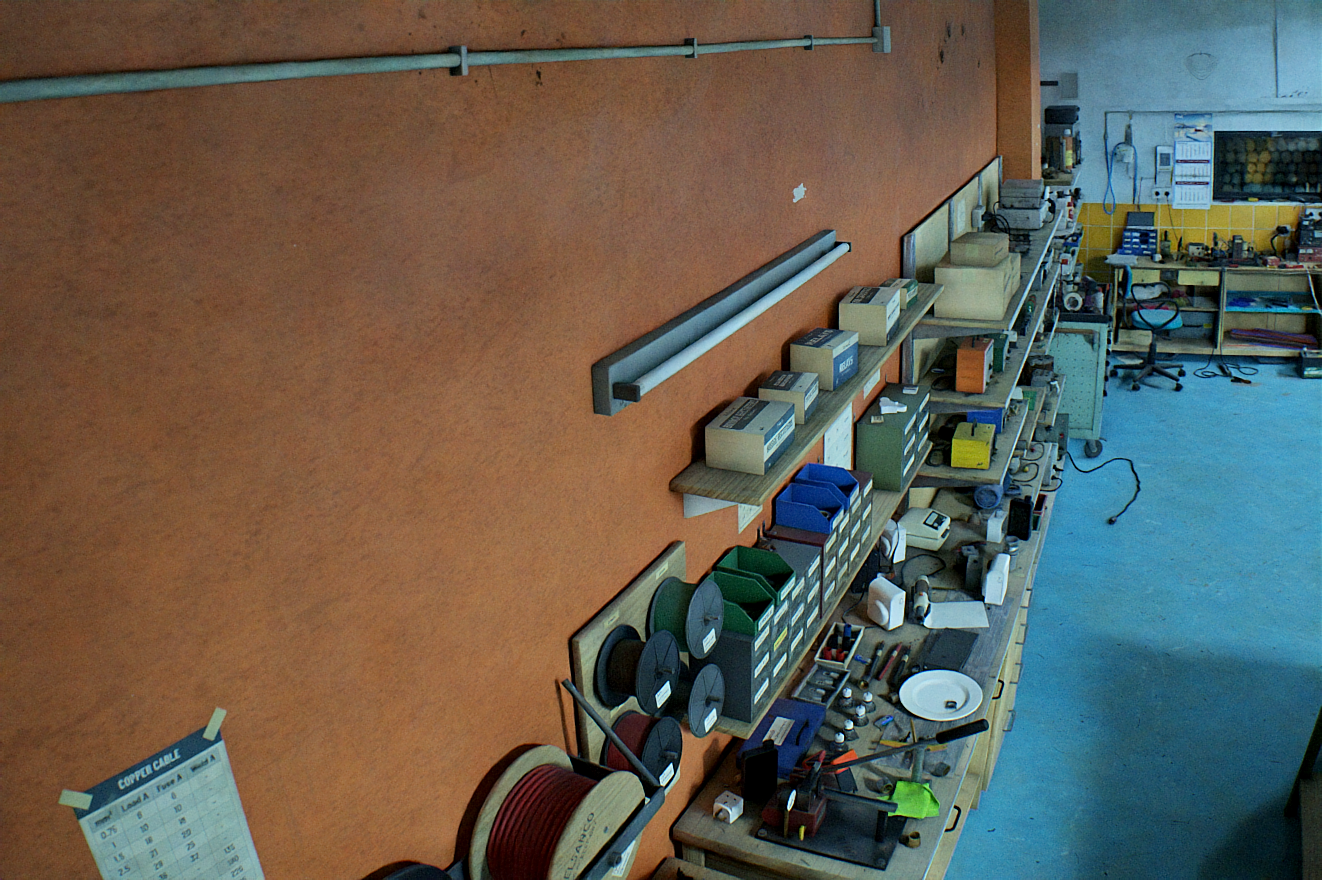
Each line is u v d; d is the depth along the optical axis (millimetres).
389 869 1107
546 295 1496
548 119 1504
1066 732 3031
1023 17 5532
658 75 1822
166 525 878
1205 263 6865
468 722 1289
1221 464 5057
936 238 3913
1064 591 4038
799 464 2547
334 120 1112
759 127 2262
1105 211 7589
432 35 1266
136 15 872
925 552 3083
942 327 3429
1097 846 2395
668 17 1858
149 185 887
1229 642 3352
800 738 2121
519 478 1425
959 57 4546
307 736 1013
